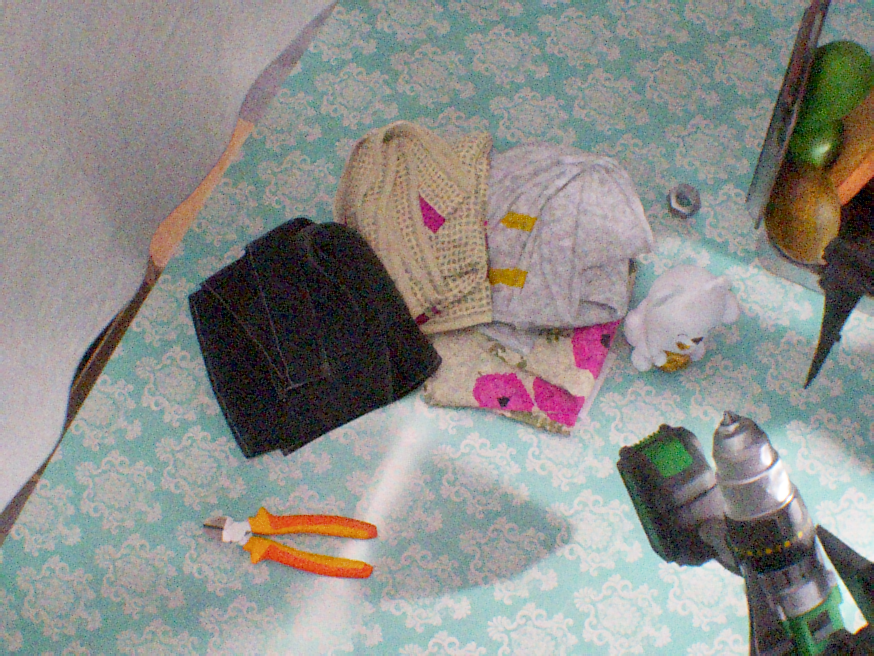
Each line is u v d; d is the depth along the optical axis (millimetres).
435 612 916
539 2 1103
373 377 949
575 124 1058
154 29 803
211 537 926
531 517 941
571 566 928
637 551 932
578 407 933
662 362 933
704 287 859
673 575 925
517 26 1093
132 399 974
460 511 943
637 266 993
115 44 771
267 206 1032
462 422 968
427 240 941
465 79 1074
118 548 932
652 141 1053
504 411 963
